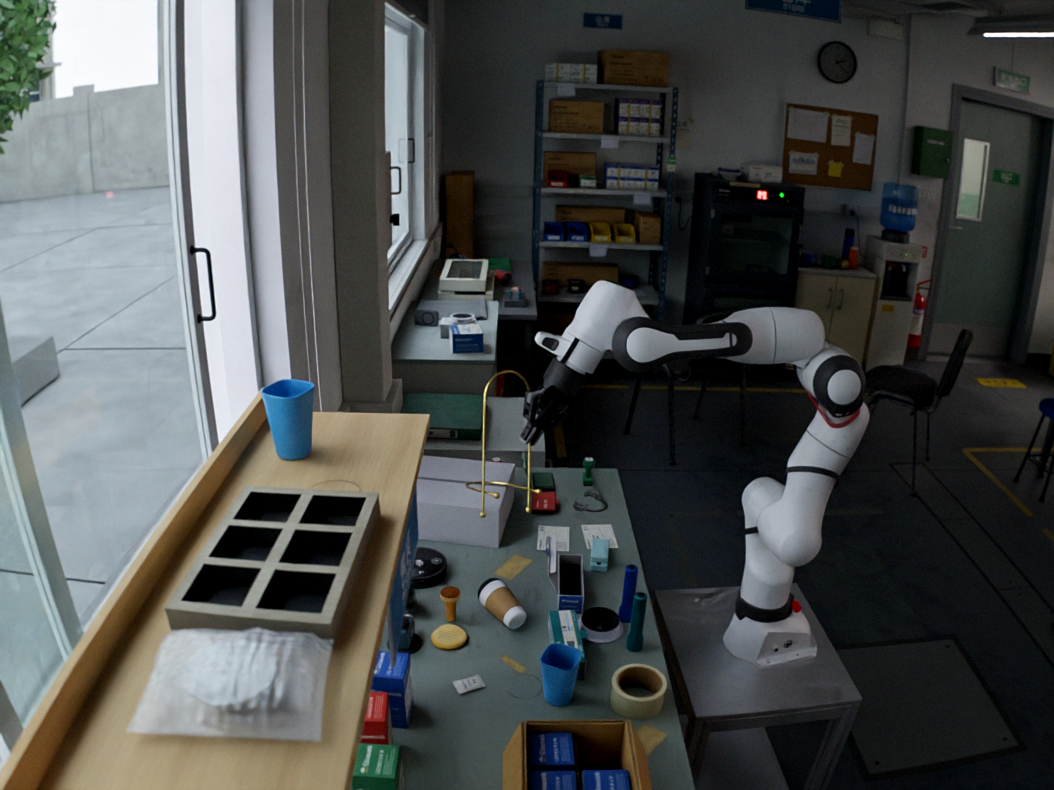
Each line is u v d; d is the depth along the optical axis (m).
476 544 1.765
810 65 4.760
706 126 4.949
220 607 0.696
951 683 2.358
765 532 1.522
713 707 1.513
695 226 5.057
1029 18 3.788
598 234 5.052
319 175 1.770
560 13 4.656
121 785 0.518
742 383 4.059
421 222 4.030
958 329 5.673
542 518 1.888
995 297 5.561
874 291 5.084
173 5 1.033
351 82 1.793
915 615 2.736
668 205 4.703
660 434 4.259
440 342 2.959
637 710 1.258
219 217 1.428
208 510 0.920
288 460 1.051
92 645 0.623
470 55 4.765
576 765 1.041
